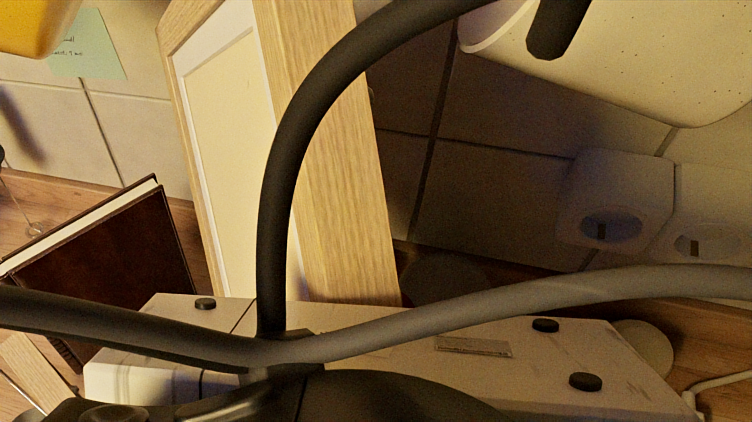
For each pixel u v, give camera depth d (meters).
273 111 0.209
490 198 0.538
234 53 0.243
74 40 0.547
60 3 0.308
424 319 0.102
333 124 0.180
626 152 0.445
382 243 0.189
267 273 0.109
